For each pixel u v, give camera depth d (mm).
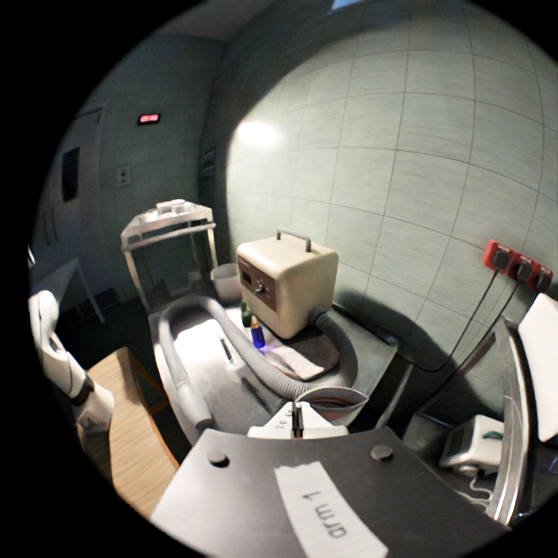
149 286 1263
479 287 380
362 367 454
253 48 432
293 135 559
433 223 410
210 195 1249
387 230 494
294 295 422
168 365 277
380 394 749
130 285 1047
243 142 758
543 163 166
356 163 472
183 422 206
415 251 465
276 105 545
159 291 892
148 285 1250
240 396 317
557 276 221
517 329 277
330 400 134
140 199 903
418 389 603
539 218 227
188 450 384
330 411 109
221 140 910
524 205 245
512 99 134
